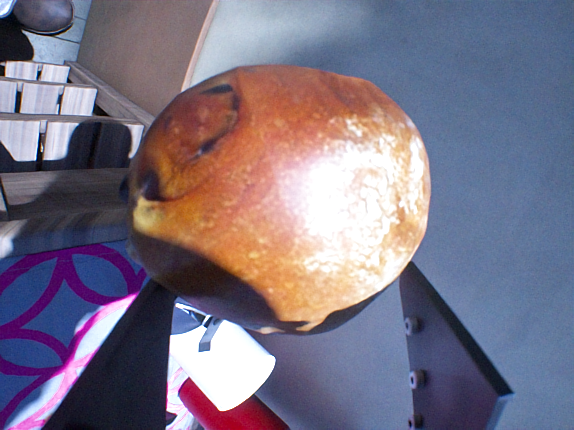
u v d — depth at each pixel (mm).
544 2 219
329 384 387
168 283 94
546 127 236
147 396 90
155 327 104
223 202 77
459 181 286
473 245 284
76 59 746
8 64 573
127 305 257
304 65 365
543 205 245
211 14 436
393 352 337
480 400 64
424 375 99
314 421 407
